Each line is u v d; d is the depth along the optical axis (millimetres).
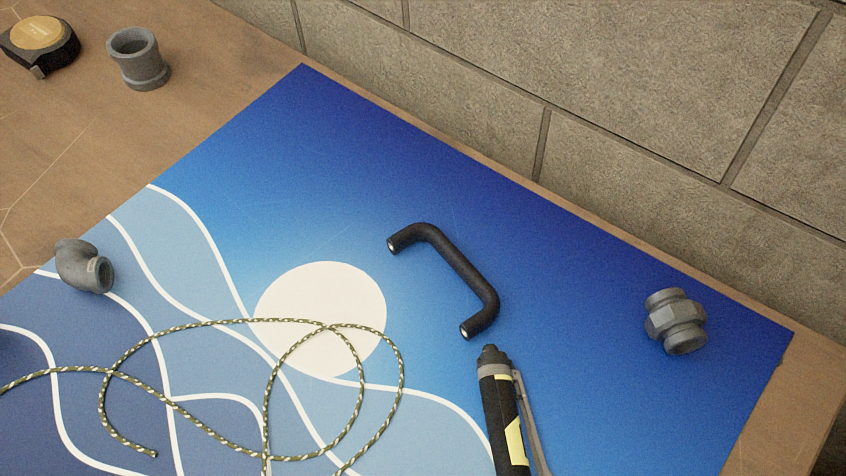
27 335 631
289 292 649
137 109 788
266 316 635
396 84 909
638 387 589
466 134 887
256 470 558
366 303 640
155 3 890
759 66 568
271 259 670
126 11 882
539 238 676
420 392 590
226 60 831
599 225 687
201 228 692
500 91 786
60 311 643
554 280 649
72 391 600
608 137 729
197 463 563
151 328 631
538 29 686
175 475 558
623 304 634
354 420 576
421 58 836
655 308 597
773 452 561
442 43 792
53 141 763
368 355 611
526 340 615
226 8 1058
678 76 622
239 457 564
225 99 795
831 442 870
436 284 650
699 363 600
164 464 563
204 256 673
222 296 648
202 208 706
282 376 602
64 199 719
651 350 608
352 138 756
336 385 596
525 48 715
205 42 849
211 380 602
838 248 649
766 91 580
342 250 674
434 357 608
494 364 576
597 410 579
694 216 733
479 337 618
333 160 739
